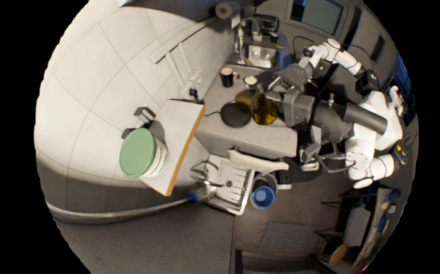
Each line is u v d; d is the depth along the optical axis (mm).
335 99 1583
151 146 203
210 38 527
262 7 1170
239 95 683
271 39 1001
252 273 591
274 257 842
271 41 1021
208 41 522
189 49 411
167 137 294
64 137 76
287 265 684
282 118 304
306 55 246
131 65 209
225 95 692
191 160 764
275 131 564
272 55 1015
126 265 83
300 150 819
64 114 70
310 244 829
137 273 80
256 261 809
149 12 159
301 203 1105
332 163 1243
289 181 1058
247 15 1043
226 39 736
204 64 578
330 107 167
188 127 301
